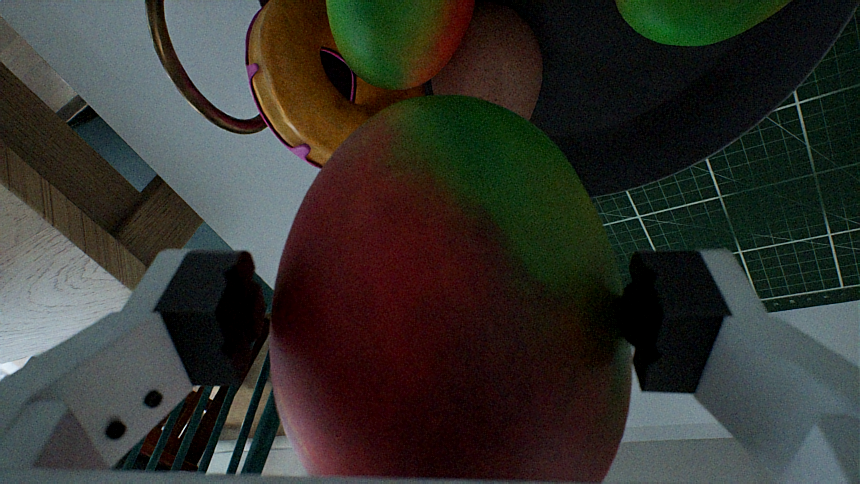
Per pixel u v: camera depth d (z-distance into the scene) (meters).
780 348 0.075
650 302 0.088
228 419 2.668
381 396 0.085
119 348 0.082
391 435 0.085
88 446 0.075
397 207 0.092
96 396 0.081
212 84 0.406
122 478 0.056
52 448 0.068
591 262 0.098
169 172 0.483
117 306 0.570
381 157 0.099
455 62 0.284
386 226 0.091
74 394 0.078
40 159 0.541
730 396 0.085
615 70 0.318
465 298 0.086
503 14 0.283
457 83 0.287
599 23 0.303
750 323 0.080
